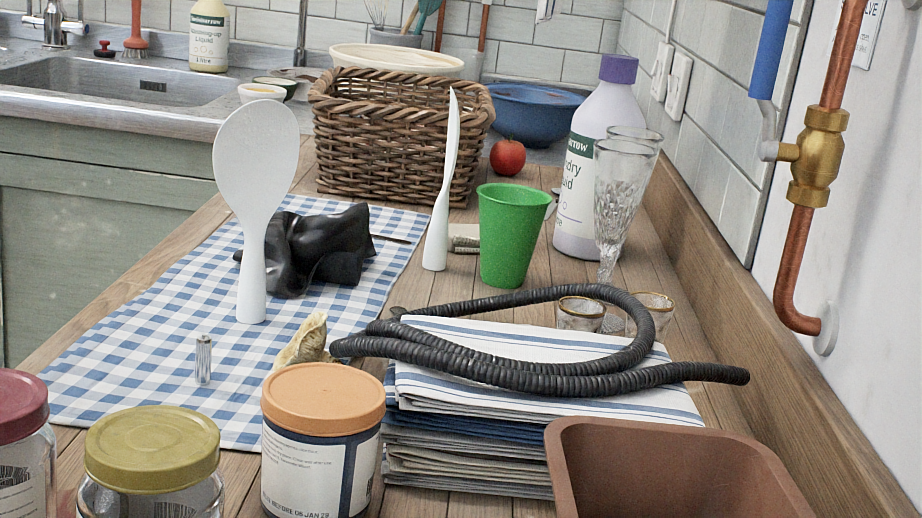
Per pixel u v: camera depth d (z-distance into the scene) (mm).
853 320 688
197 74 2135
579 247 1201
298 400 599
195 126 1701
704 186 1160
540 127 1760
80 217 1807
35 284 1855
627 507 628
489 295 1050
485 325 791
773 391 773
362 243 1016
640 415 672
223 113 1768
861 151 715
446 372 681
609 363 721
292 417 581
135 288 947
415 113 1293
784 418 740
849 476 608
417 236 1211
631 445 619
